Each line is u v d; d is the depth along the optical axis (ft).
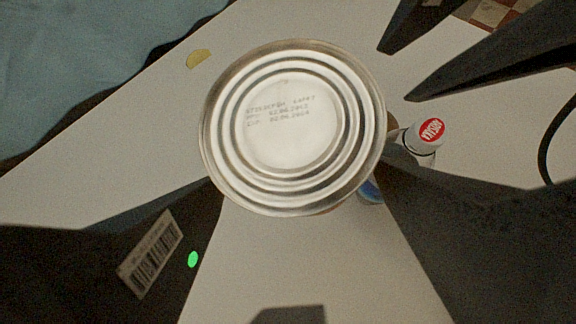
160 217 0.223
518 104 1.529
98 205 1.402
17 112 1.430
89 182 1.461
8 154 1.528
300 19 1.922
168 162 1.488
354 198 1.347
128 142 1.557
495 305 0.169
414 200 0.249
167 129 1.581
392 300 1.149
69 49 1.412
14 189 1.467
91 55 1.498
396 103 1.575
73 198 1.426
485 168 1.378
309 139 0.298
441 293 0.228
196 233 0.279
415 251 0.263
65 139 1.589
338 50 0.319
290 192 0.284
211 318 1.156
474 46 0.210
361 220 1.299
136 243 0.197
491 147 1.425
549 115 1.489
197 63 1.781
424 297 1.148
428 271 0.244
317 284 1.191
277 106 0.318
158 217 0.222
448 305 0.221
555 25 0.166
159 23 1.738
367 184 1.049
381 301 1.150
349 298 1.161
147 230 0.209
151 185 1.435
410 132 0.722
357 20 1.887
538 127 1.461
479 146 1.431
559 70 1.614
